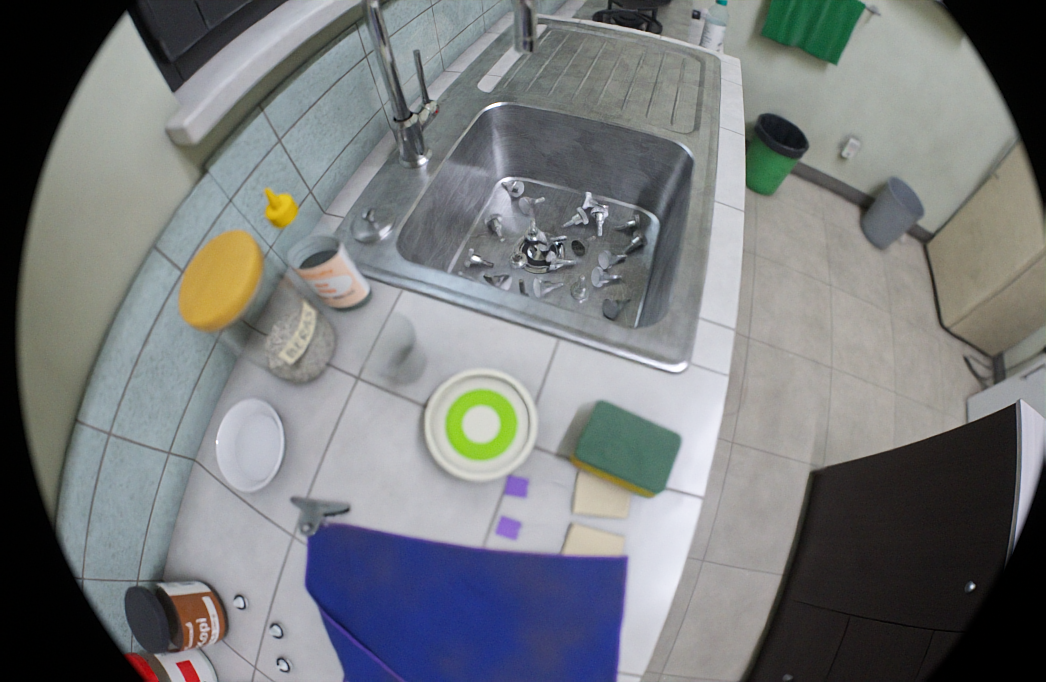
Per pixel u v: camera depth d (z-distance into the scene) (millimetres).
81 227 180
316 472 383
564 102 626
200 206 316
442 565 346
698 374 423
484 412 382
